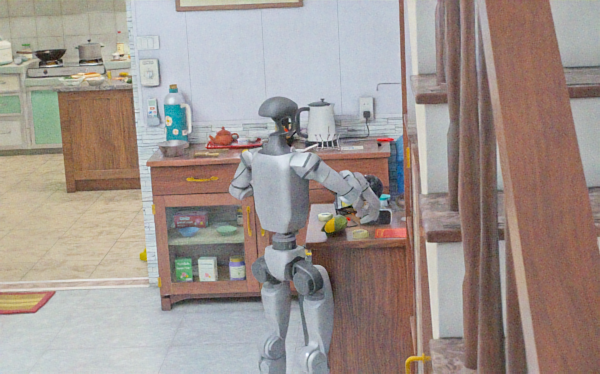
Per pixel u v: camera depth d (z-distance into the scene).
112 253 7.062
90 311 5.989
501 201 1.934
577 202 0.917
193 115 6.141
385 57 6.023
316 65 6.050
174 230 6.093
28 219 8.033
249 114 6.125
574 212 0.910
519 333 1.175
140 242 7.281
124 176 8.746
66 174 8.766
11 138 10.381
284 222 4.087
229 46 6.051
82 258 6.986
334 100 6.086
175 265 5.993
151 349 5.395
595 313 0.848
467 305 1.670
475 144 1.616
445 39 1.830
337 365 4.423
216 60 6.071
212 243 5.859
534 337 0.838
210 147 5.923
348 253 4.324
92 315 5.924
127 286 6.368
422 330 2.429
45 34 10.728
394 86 6.054
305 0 5.979
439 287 1.805
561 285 0.866
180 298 5.921
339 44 6.020
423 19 2.190
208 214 6.247
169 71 6.096
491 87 1.034
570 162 0.944
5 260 7.030
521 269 0.886
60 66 10.278
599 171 1.995
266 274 4.259
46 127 10.343
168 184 5.767
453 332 1.820
